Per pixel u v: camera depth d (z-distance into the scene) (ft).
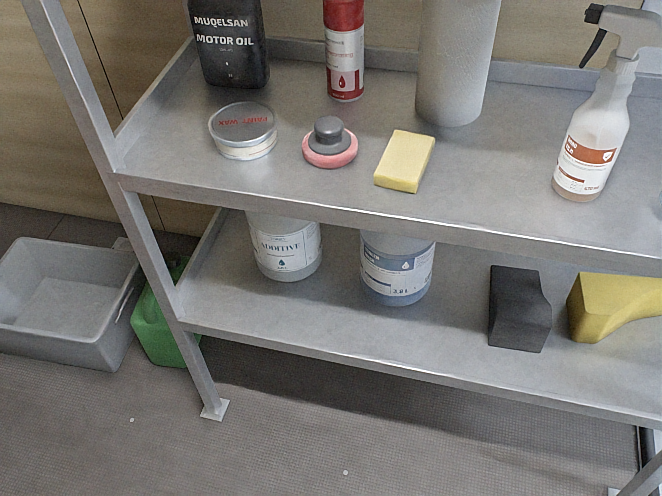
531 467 4.578
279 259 3.926
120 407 5.048
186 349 4.172
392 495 4.481
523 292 3.806
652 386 3.508
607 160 2.522
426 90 3.032
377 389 5.064
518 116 3.155
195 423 4.926
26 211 6.686
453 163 2.928
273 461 4.689
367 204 2.763
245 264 4.255
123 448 4.808
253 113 3.055
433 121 3.128
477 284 4.055
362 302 3.993
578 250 2.484
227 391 5.108
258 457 4.715
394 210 2.730
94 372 5.283
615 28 2.179
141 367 5.298
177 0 4.211
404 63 3.436
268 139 2.983
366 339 3.800
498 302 3.556
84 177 6.040
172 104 3.352
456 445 4.715
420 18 3.850
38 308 5.761
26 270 5.742
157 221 6.292
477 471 4.574
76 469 4.709
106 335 5.003
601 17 2.180
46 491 4.604
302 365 5.247
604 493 4.430
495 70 3.323
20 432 4.934
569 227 2.618
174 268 5.083
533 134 3.051
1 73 5.216
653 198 2.715
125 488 4.595
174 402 5.059
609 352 3.669
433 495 4.469
